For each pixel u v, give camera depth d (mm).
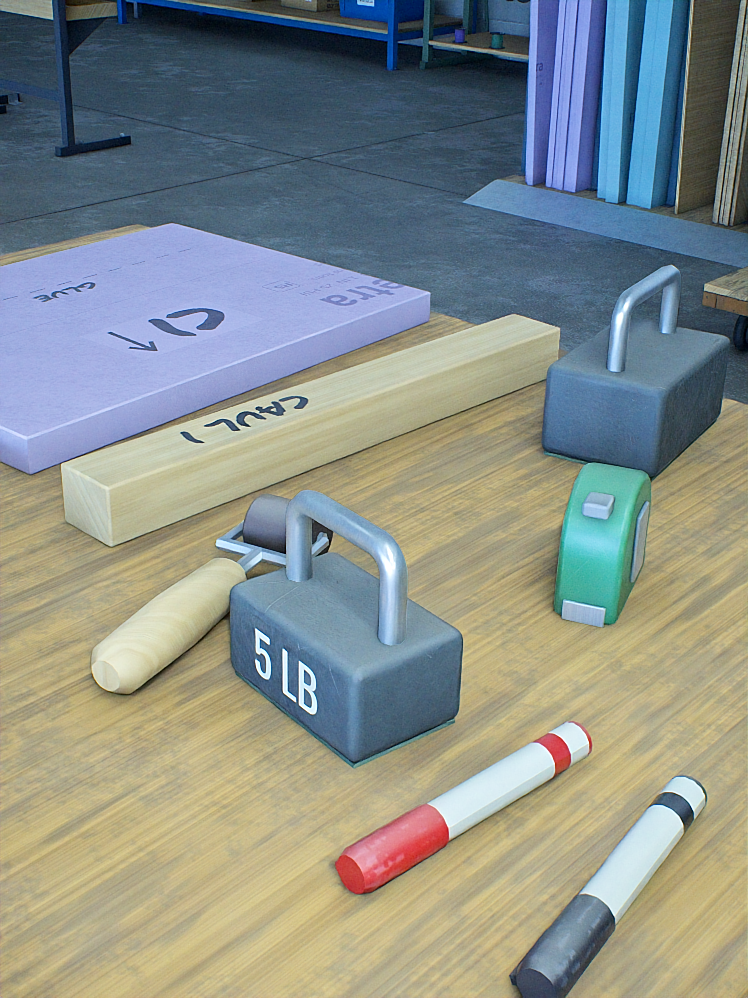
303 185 5304
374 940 523
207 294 1121
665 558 796
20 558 778
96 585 753
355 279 1166
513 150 5940
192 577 704
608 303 4120
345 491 864
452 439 939
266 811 588
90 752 621
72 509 807
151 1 8756
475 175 5518
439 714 634
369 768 616
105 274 1161
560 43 4948
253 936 523
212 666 685
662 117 4792
